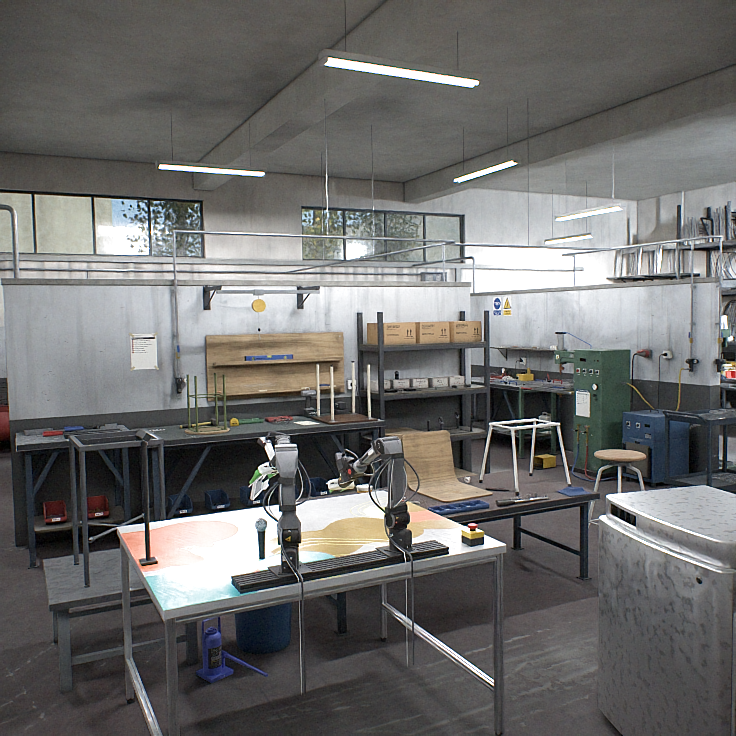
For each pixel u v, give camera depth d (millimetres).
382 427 6576
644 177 12642
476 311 11042
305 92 6908
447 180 11476
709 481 6448
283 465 2613
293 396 6681
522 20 5810
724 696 2477
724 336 7918
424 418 7317
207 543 3047
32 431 5653
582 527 4793
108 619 4288
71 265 10404
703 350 7456
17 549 5643
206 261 11207
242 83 7247
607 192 14146
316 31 5963
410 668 3629
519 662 3673
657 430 7243
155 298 6091
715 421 6436
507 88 7548
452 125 8978
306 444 6762
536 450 9393
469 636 3980
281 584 2544
